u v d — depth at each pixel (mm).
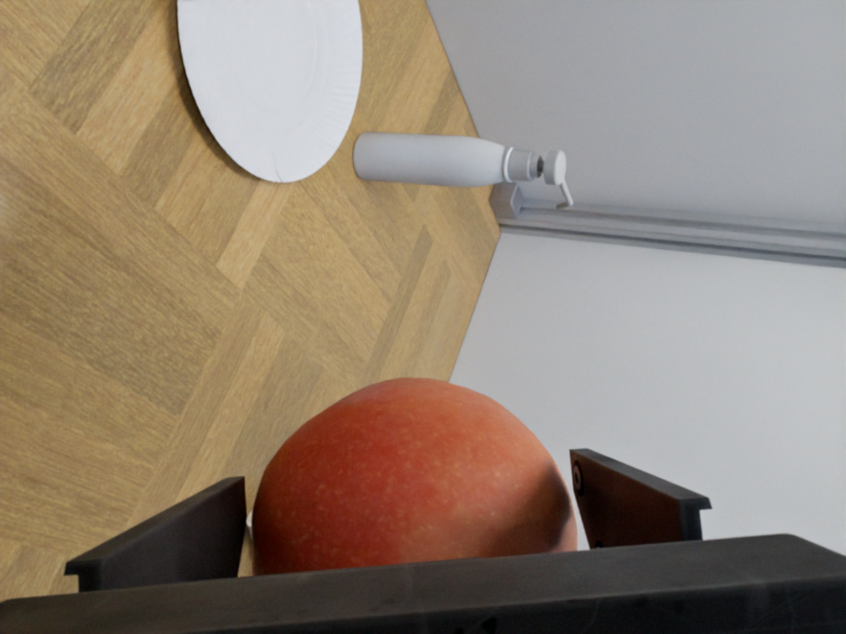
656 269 991
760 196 898
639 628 69
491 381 993
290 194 640
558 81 840
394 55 760
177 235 531
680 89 789
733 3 675
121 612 76
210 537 142
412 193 840
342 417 168
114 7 456
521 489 159
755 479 823
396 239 822
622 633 68
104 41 453
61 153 439
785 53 704
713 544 84
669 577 73
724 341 911
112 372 497
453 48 850
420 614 68
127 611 76
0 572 444
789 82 733
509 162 653
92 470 494
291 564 151
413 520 148
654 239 997
